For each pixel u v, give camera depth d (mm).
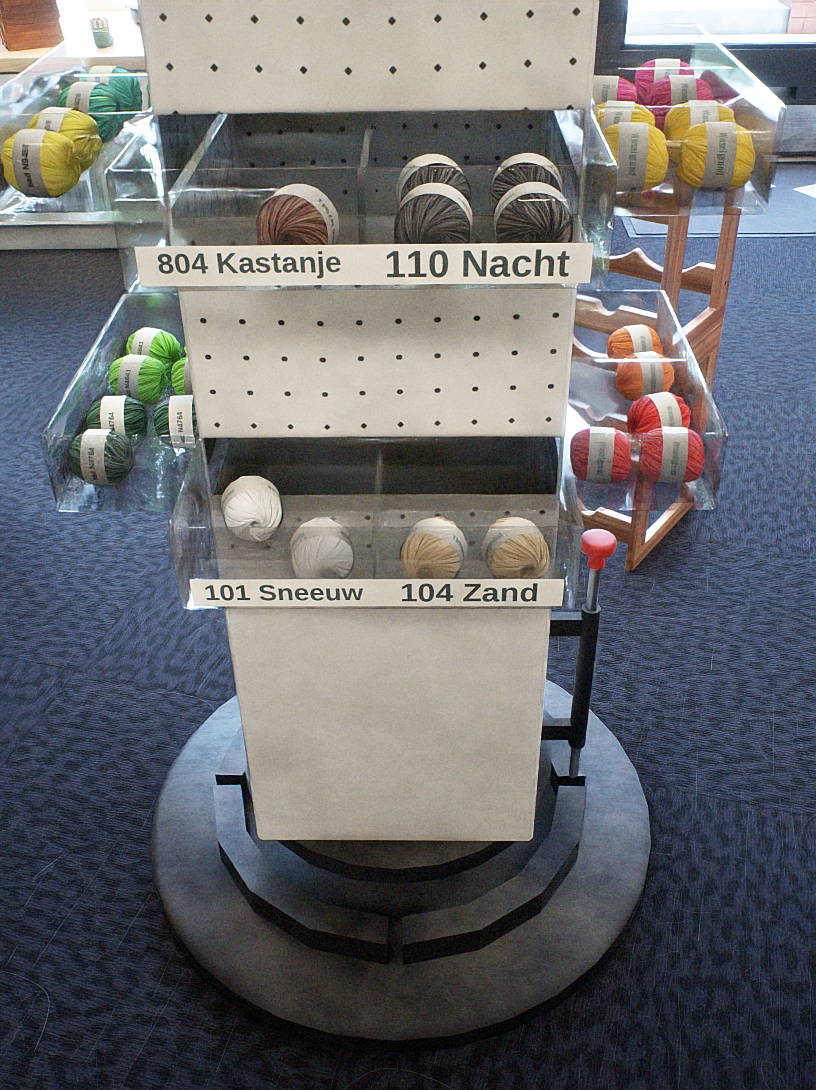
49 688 1375
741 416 1921
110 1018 1007
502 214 573
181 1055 977
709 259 2533
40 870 1146
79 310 2346
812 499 1701
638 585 1529
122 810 1211
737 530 1635
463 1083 953
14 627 1474
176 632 1461
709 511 1678
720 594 1510
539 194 568
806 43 3007
